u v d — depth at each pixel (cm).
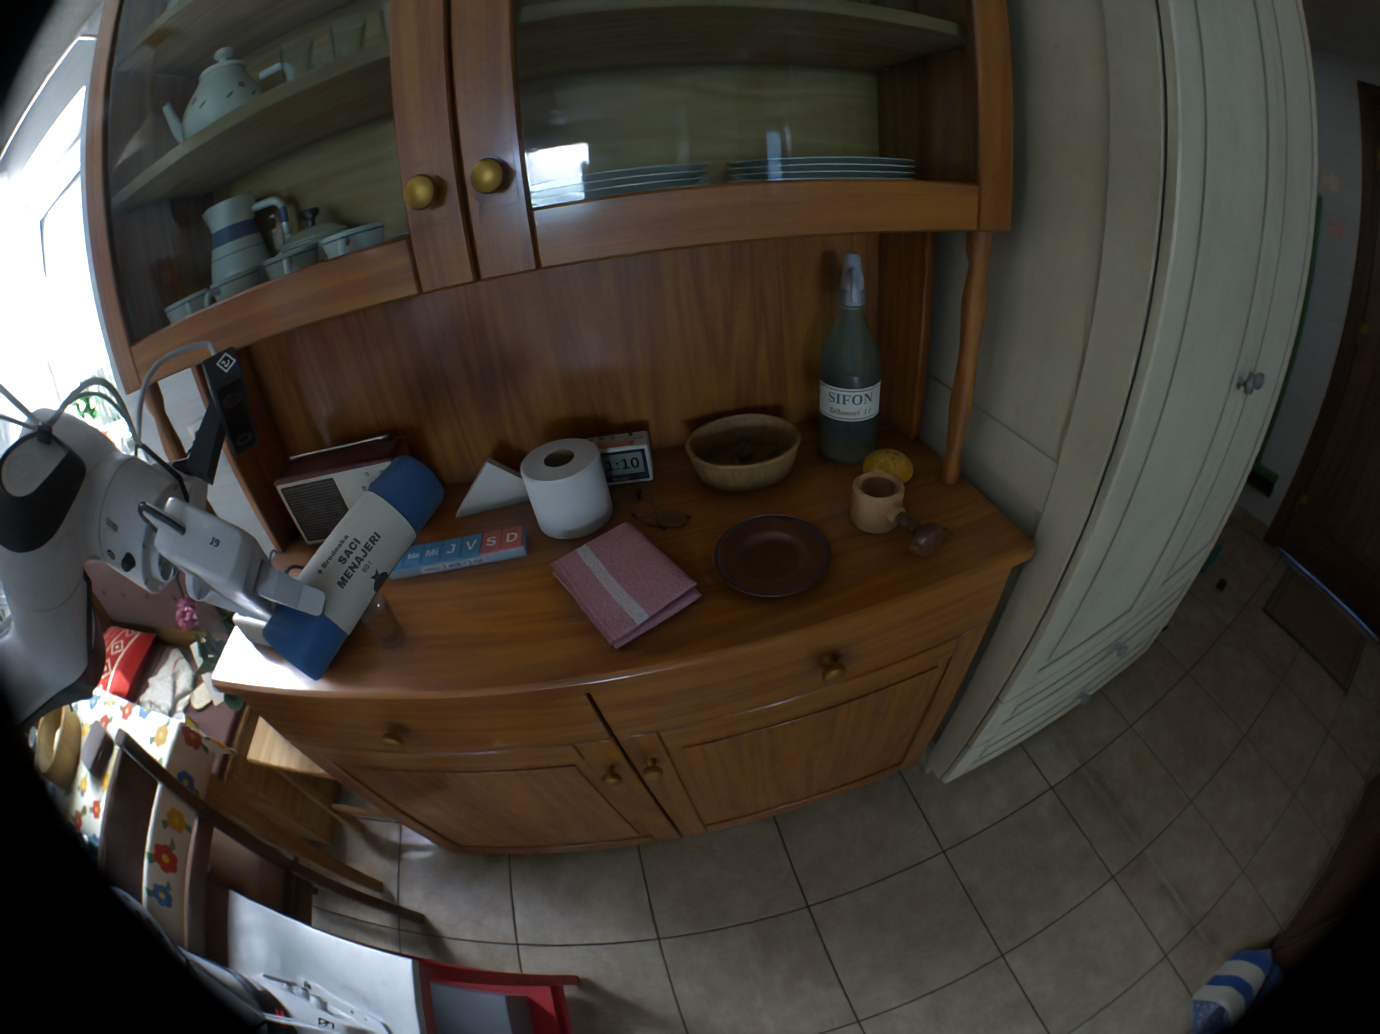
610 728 52.2
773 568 54.5
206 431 21.2
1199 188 30.9
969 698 73.8
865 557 55.8
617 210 38.2
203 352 29.4
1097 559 50.6
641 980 48.3
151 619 55.2
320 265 31.8
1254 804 43.9
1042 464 54.5
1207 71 25.1
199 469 19.9
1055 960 37.0
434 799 52.4
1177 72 24.4
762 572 54.0
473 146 32.4
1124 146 33.3
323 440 63.2
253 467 51.4
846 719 64.9
